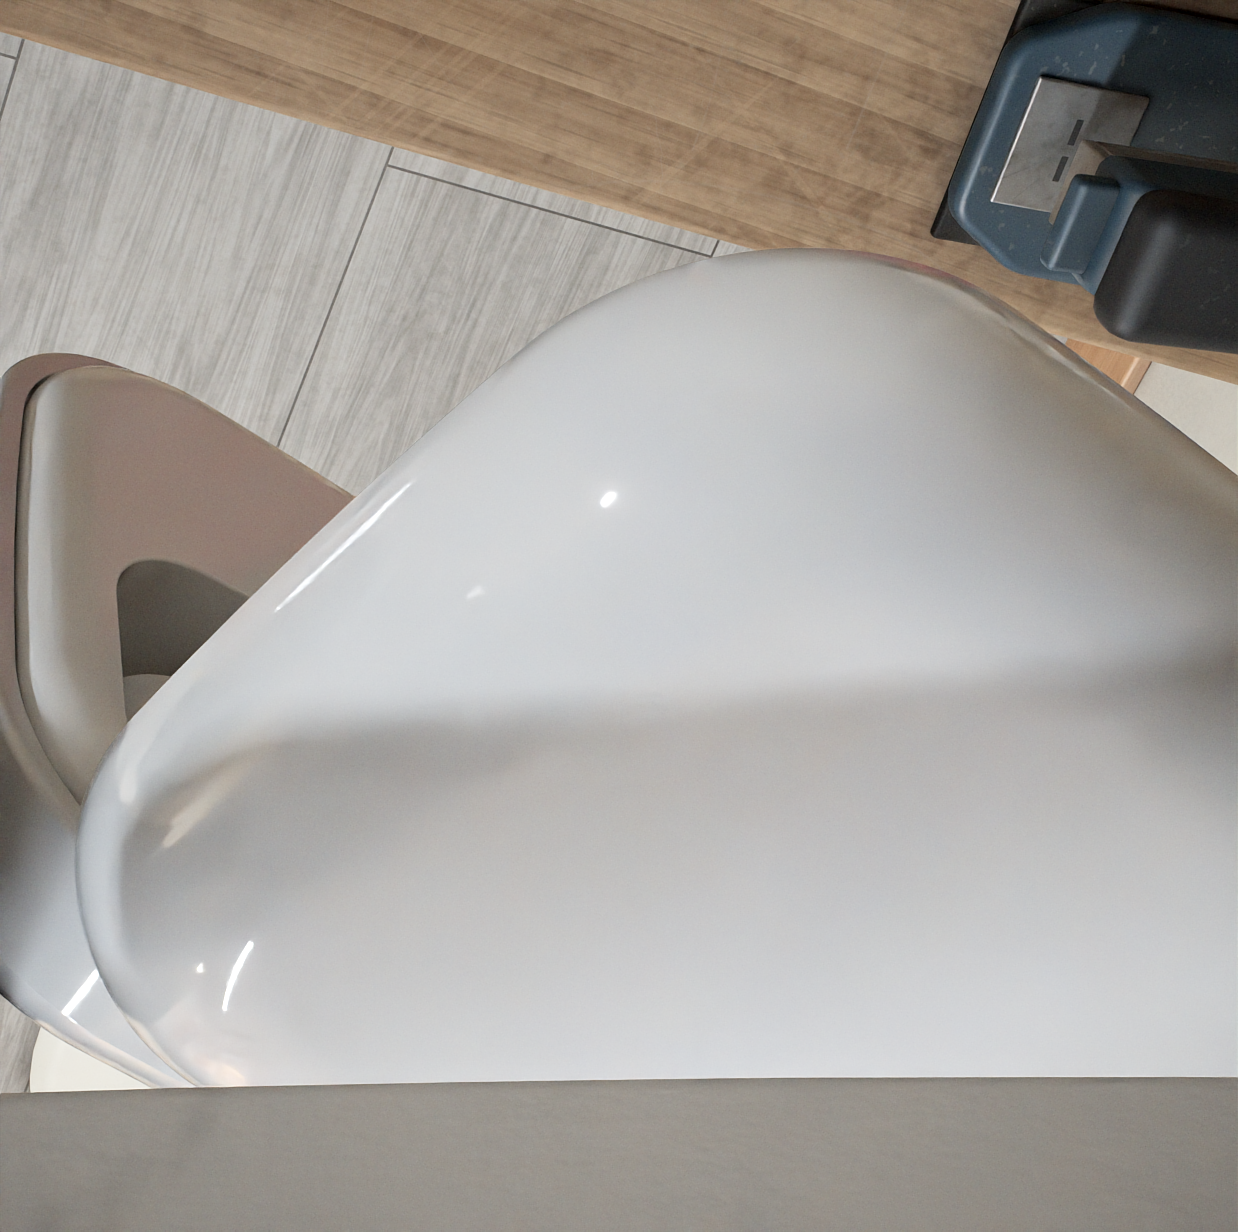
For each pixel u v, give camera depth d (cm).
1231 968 10.2
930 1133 5.4
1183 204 44.6
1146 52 49.1
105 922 9.9
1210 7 50.1
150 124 129.1
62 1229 5.3
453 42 46.7
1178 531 9.2
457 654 9.0
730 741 9.1
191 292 134.8
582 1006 9.9
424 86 47.1
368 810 9.3
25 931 11.2
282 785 9.3
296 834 9.4
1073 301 53.2
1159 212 44.6
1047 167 49.9
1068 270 46.6
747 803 9.3
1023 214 50.5
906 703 9.1
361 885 9.4
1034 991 10.2
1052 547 8.9
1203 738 9.4
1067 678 9.1
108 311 134.3
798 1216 5.2
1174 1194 5.1
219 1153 5.5
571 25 47.1
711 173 49.5
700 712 9.0
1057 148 49.7
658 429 8.6
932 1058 10.4
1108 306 45.6
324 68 46.4
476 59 47.0
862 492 8.6
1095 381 9.2
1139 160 46.5
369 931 9.6
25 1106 5.7
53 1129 5.6
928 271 8.9
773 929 9.8
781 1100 5.5
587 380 8.7
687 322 8.7
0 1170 5.5
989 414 8.7
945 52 49.2
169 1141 5.6
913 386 8.6
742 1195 5.2
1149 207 44.8
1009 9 49.1
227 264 134.4
